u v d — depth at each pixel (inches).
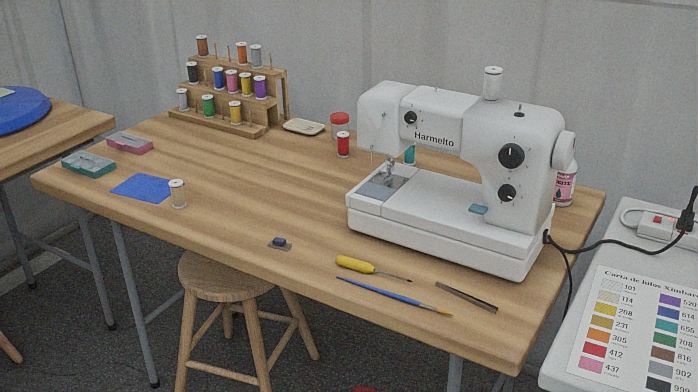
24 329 84.13
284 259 47.54
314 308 87.13
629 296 43.17
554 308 70.57
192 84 70.58
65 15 92.79
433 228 45.71
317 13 69.69
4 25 86.60
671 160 56.82
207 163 61.07
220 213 53.25
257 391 74.53
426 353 79.45
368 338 81.93
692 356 38.21
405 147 47.47
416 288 44.38
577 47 56.75
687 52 52.25
